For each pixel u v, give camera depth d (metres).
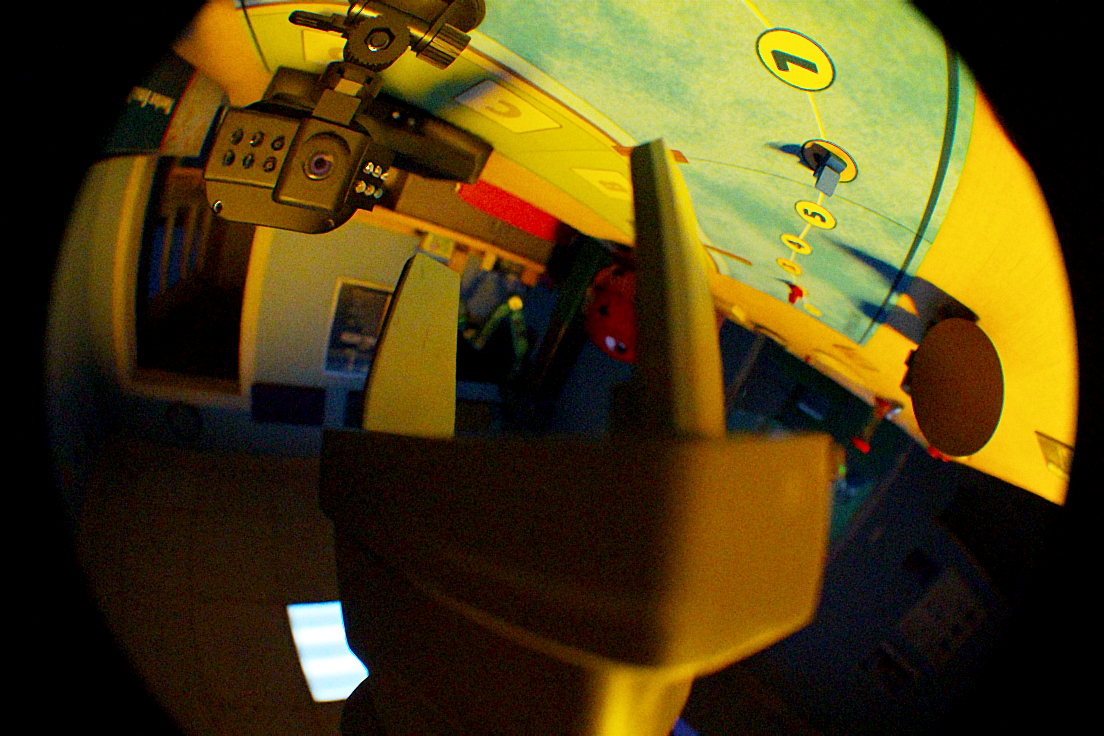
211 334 2.269
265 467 1.617
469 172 0.273
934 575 0.731
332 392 1.812
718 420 0.051
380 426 0.083
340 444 0.062
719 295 0.579
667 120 0.120
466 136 0.247
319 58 0.097
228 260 2.908
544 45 0.089
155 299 1.197
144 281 0.909
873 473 2.324
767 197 0.141
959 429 0.067
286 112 0.053
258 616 0.819
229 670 0.432
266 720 0.351
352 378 1.864
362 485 0.052
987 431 0.050
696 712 1.229
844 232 0.115
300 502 1.615
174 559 0.621
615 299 0.560
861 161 0.062
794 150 0.087
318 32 0.064
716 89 0.079
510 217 0.740
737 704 1.282
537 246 1.620
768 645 1.506
